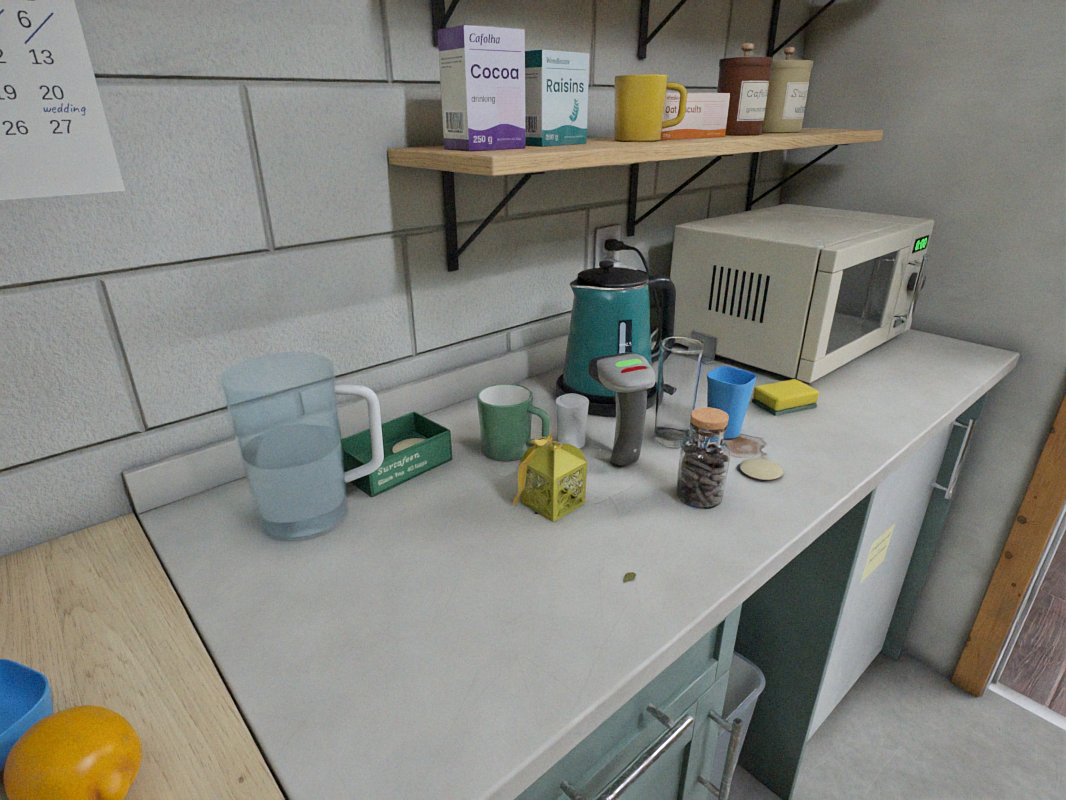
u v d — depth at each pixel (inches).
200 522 31.22
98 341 28.83
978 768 56.38
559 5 39.41
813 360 44.11
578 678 22.55
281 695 21.99
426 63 34.90
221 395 33.31
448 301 41.07
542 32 39.22
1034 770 56.17
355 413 38.39
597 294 39.37
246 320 32.92
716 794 33.07
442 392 42.37
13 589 26.95
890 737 59.20
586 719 21.39
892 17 52.63
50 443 28.87
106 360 29.28
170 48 27.11
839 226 48.35
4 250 25.63
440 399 42.45
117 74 26.21
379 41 32.83
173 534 30.35
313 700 21.80
